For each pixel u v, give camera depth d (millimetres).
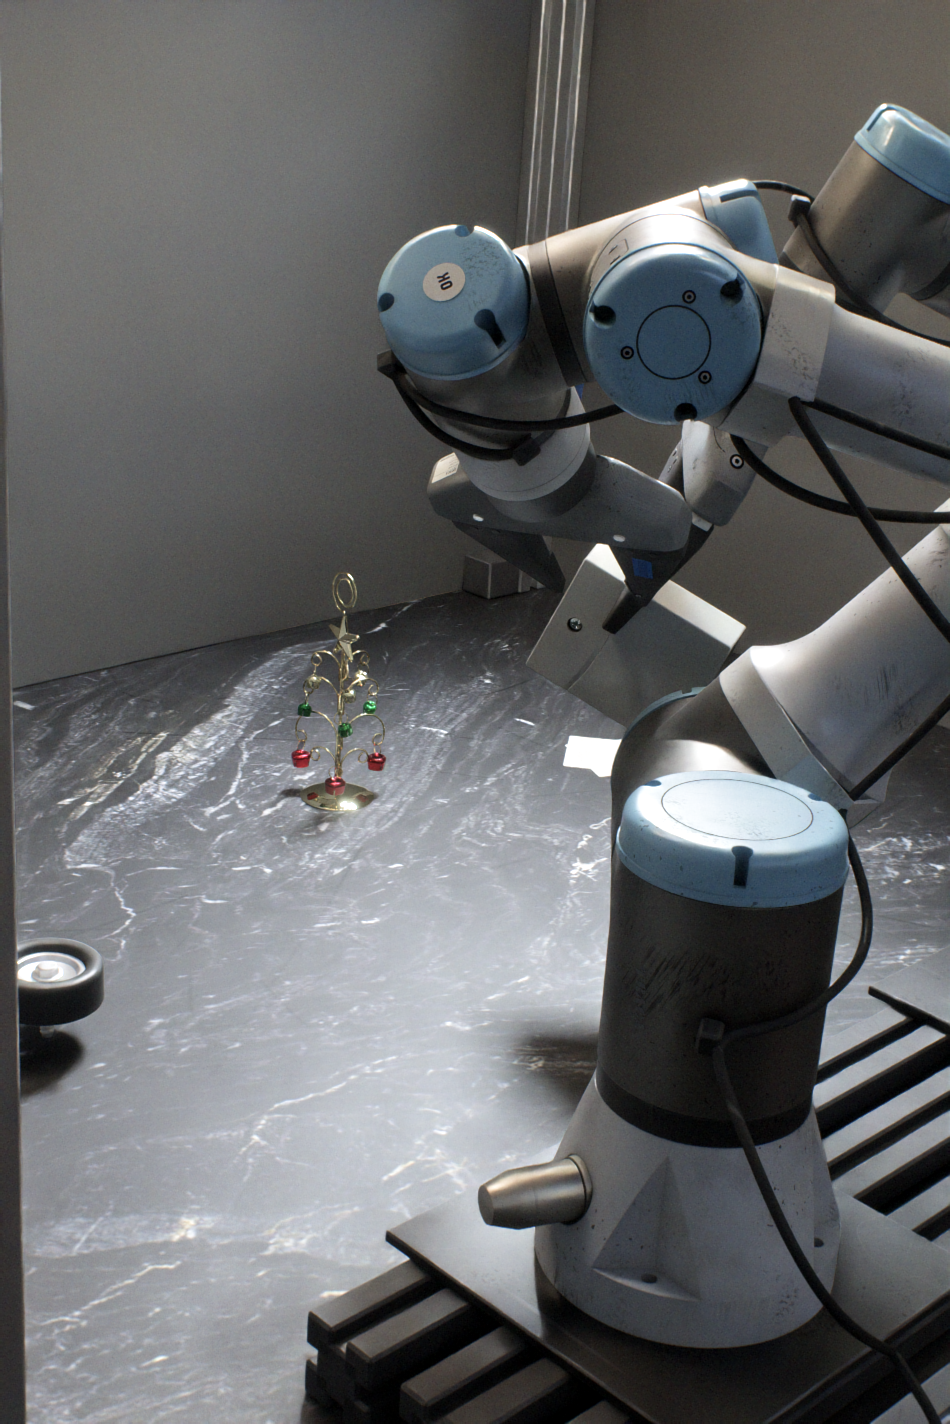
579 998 1134
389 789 1402
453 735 1509
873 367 709
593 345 690
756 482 1684
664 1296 773
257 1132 983
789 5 1563
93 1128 977
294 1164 959
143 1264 879
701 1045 741
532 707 1578
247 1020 1086
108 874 1244
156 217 1502
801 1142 787
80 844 1283
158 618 1619
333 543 1731
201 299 1554
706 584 1747
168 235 1515
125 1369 813
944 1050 1040
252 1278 875
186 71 1482
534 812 1381
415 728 1517
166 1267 878
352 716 1533
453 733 1513
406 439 1756
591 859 1313
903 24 1494
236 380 1602
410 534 1795
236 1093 1015
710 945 739
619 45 1695
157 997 1103
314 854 1292
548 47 1713
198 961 1145
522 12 1701
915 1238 857
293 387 1647
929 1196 898
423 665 1655
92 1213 912
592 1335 782
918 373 710
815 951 752
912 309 1538
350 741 1483
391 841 1319
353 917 1211
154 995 1105
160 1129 980
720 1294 771
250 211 1562
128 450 1548
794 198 1014
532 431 811
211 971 1135
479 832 1342
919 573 836
